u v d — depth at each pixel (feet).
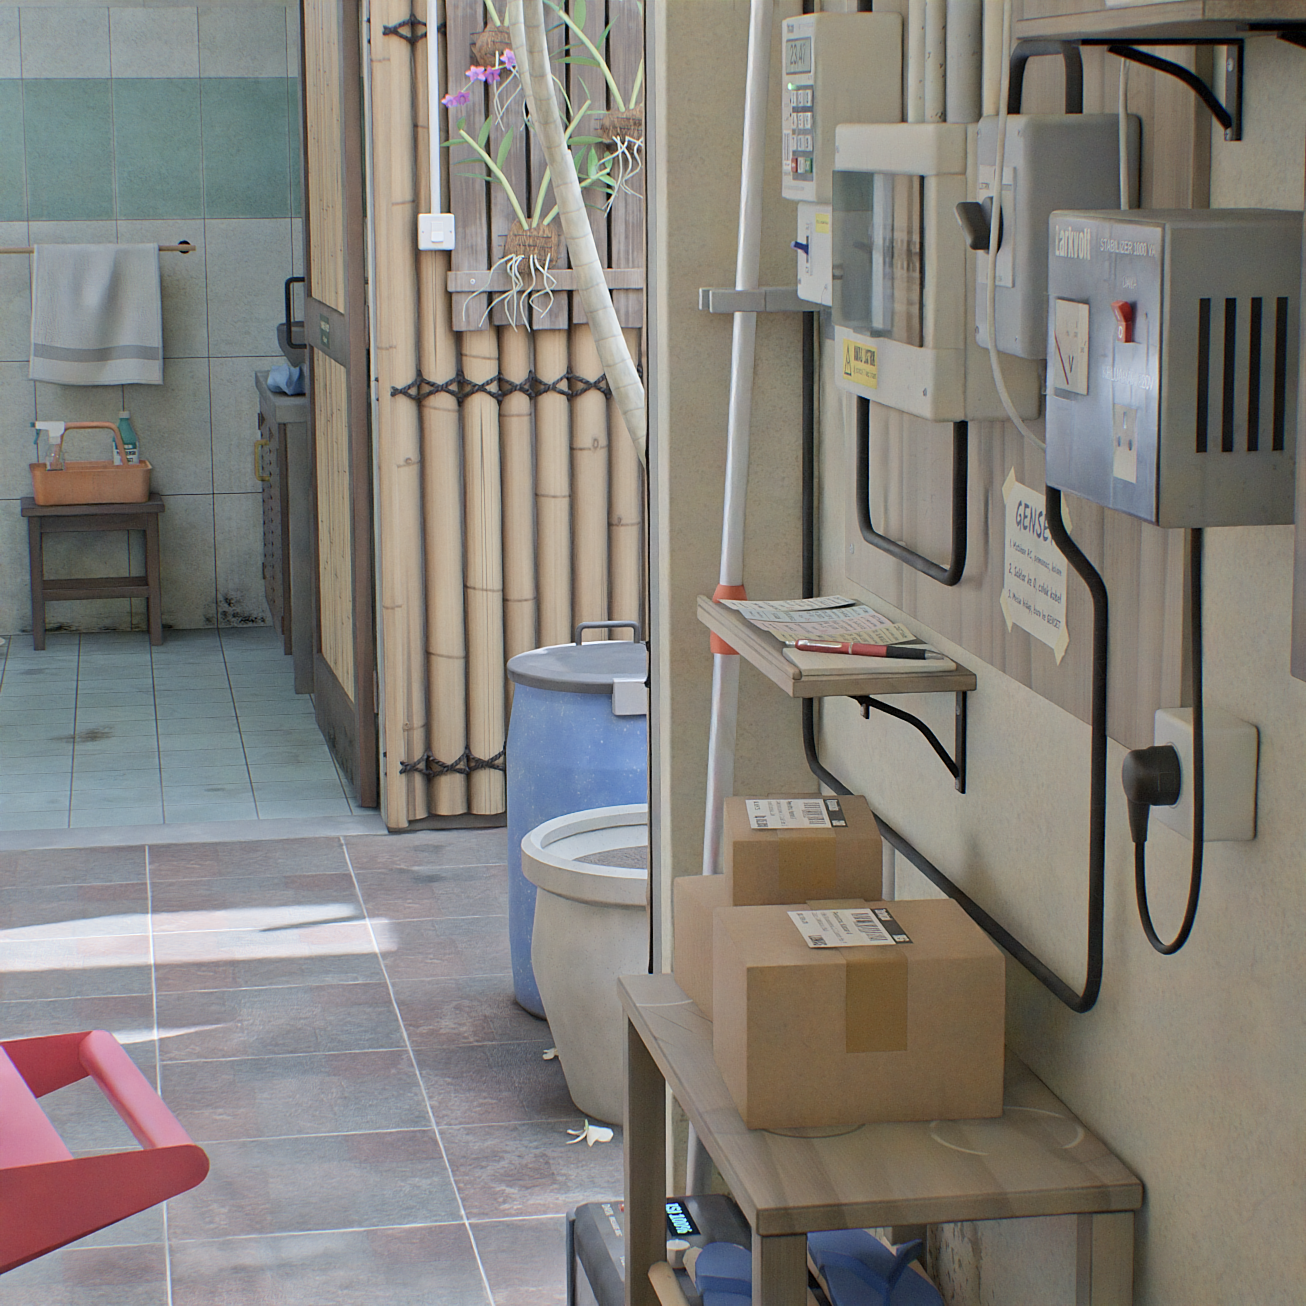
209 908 18.965
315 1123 14.860
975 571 7.751
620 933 14.414
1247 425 5.212
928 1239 8.626
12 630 29.230
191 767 23.147
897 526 8.516
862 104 8.255
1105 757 6.774
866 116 8.262
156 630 28.568
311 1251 13.170
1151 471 5.234
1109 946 6.918
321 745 23.934
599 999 14.501
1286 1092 5.878
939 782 8.324
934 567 7.877
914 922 7.359
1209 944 6.270
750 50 9.114
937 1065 7.084
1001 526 7.506
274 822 21.239
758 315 9.487
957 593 7.927
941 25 7.625
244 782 22.604
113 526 28.350
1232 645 6.076
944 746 8.259
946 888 8.048
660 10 9.332
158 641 28.590
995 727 7.765
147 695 26.096
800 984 7.013
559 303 20.350
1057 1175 6.740
